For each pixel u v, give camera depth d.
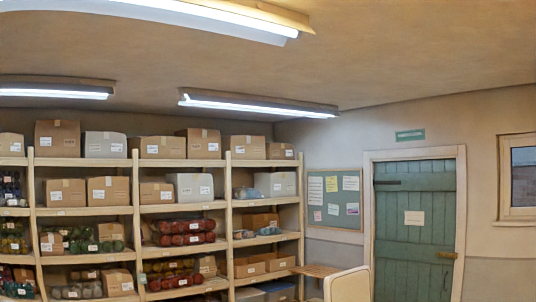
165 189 3.337
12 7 0.859
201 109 3.642
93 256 2.852
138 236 3.110
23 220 2.900
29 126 2.993
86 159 2.876
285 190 4.162
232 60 2.062
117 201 3.056
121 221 3.464
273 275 3.958
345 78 2.510
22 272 2.601
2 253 2.378
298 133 4.364
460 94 2.886
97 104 3.134
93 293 2.846
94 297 2.881
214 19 1.298
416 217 3.228
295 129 4.403
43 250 2.612
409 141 3.273
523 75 2.176
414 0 1.270
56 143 2.756
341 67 2.236
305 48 1.878
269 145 4.047
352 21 1.512
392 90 2.880
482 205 2.718
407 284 3.254
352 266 3.723
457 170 2.904
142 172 3.685
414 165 3.263
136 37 1.612
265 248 4.545
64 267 3.116
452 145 2.948
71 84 2.147
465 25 1.459
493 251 2.606
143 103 3.212
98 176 3.100
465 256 2.803
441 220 3.035
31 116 3.007
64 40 1.525
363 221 3.638
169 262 3.533
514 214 2.532
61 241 2.718
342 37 1.711
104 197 2.984
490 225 2.650
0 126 2.789
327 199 3.991
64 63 1.870
